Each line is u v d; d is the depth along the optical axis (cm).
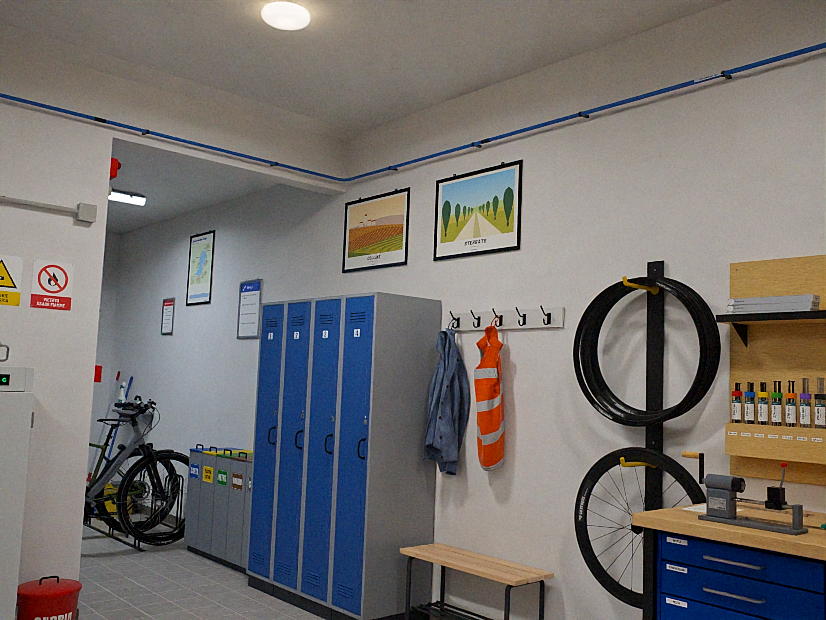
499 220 422.0
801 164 304.7
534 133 409.9
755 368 309.2
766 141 316.0
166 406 715.1
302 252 567.1
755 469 305.5
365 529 407.7
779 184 310.5
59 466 402.7
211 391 652.4
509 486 400.7
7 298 389.7
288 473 466.6
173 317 718.5
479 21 361.5
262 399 496.6
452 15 356.7
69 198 412.0
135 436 590.5
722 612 247.2
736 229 322.1
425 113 477.7
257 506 489.4
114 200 677.9
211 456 565.1
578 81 391.1
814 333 293.6
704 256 331.7
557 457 379.7
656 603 265.1
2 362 387.1
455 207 448.9
